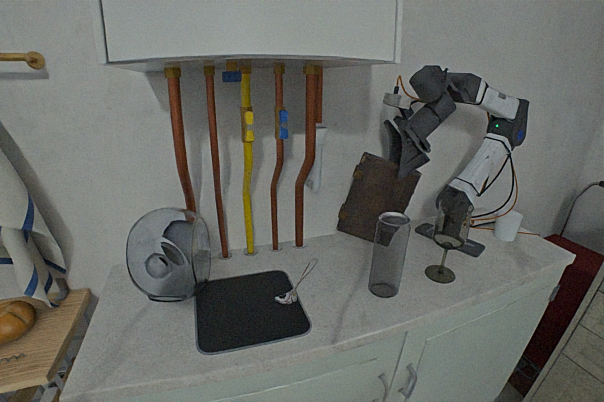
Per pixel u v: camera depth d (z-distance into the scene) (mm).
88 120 546
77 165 569
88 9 473
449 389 752
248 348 469
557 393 903
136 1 279
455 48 755
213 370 424
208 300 575
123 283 610
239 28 325
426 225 872
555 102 975
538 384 969
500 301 651
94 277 670
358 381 564
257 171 712
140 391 392
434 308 555
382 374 588
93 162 579
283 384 498
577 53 922
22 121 501
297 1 333
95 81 524
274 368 458
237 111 645
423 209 932
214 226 728
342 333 504
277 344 480
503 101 664
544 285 720
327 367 517
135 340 465
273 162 716
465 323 626
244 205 695
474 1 718
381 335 514
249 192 687
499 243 782
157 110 588
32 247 564
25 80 479
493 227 876
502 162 985
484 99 634
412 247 775
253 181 718
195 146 643
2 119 488
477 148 917
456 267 683
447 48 747
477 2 721
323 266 699
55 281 638
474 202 1007
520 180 1061
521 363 1310
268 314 545
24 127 506
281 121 545
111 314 517
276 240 756
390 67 718
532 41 834
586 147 1158
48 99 504
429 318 546
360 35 373
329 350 483
